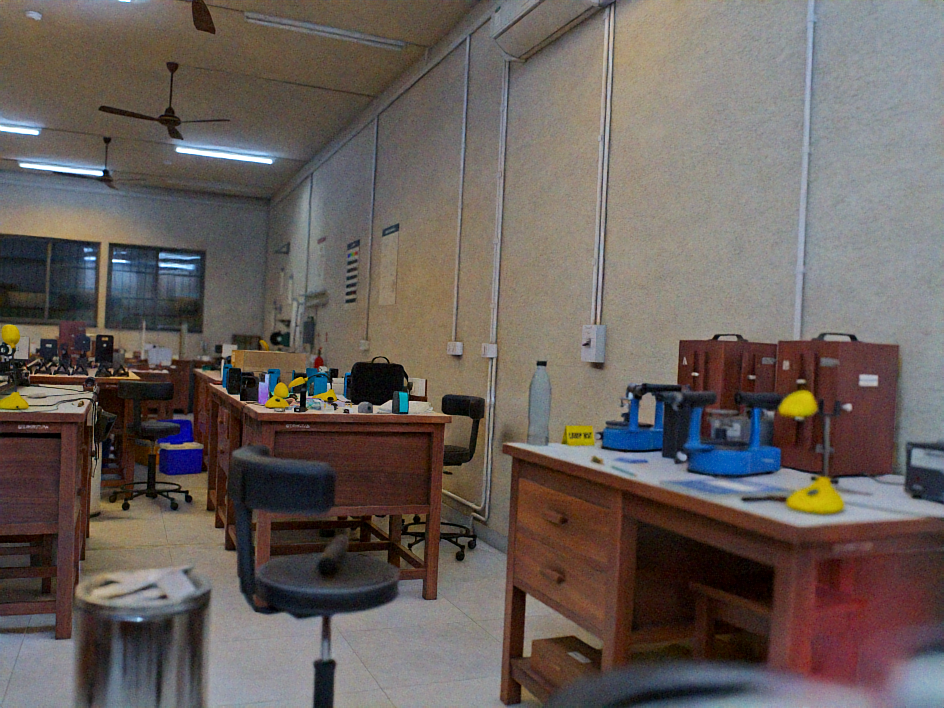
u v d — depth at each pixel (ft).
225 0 19.068
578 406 13.824
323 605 6.441
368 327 25.917
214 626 11.137
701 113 11.108
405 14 19.472
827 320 8.959
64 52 22.989
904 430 7.998
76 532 11.918
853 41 8.743
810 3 9.240
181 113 28.899
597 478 7.391
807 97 9.249
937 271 7.728
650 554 7.459
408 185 22.779
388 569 7.071
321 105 27.249
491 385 17.052
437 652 10.618
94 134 32.372
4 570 11.593
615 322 12.884
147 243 43.032
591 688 2.942
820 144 9.137
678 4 11.665
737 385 9.238
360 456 12.497
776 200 9.747
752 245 10.101
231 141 32.696
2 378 10.459
